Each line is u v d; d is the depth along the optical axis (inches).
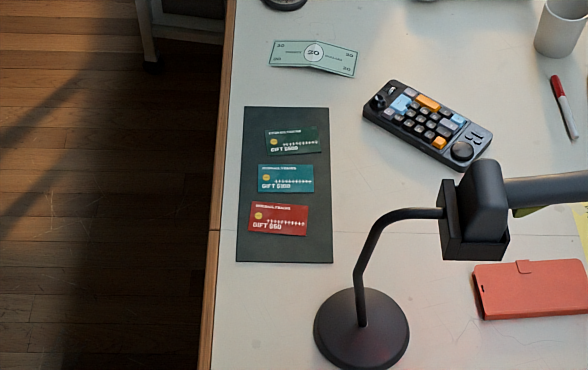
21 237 89.48
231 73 54.57
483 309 43.72
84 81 103.72
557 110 52.65
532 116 52.33
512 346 42.67
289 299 44.20
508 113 52.47
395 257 45.87
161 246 88.94
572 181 32.10
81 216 91.22
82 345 81.83
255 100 52.97
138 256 88.14
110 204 92.25
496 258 34.19
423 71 54.67
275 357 42.16
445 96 53.32
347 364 41.33
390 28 57.17
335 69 54.33
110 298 85.04
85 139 97.95
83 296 85.15
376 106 51.75
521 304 43.48
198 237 89.69
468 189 33.17
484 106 52.82
